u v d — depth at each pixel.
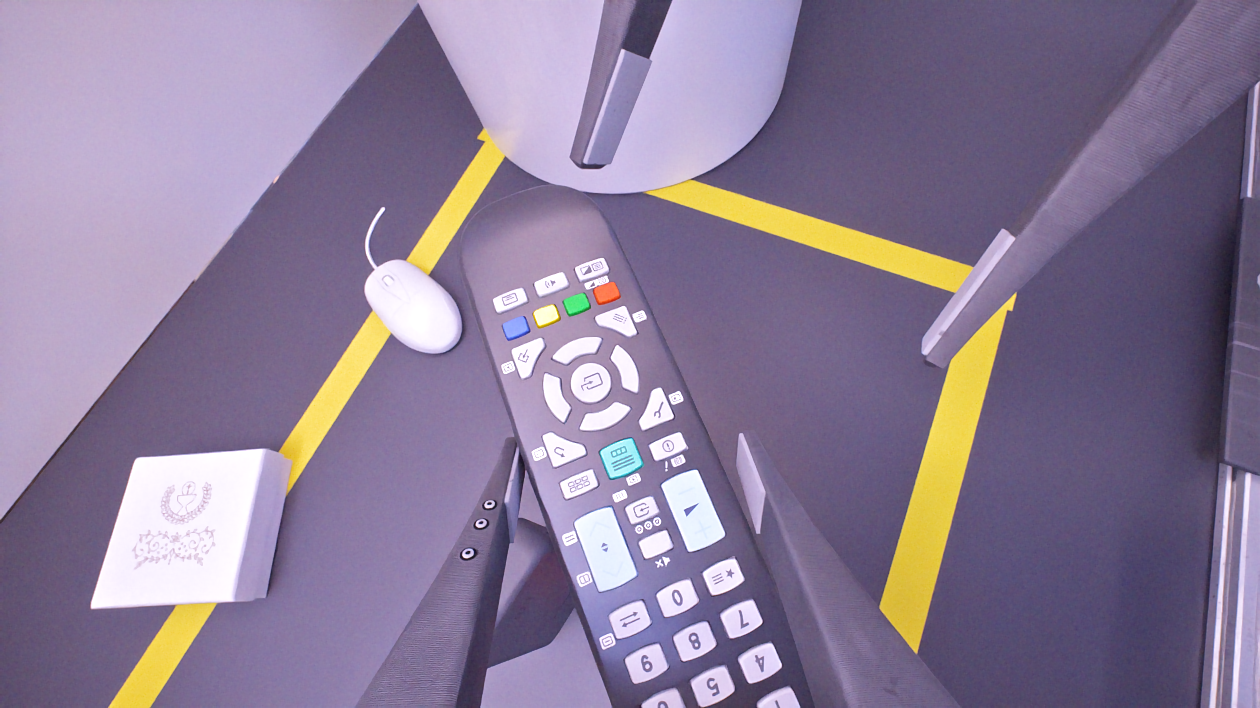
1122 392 0.344
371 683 0.100
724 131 0.406
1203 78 0.084
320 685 0.325
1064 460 0.332
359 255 0.443
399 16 0.544
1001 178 0.412
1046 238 0.098
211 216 0.445
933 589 0.313
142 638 0.345
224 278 0.448
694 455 0.157
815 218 0.415
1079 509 0.321
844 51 0.476
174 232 0.424
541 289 0.170
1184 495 0.319
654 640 0.143
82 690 0.337
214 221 0.449
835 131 0.444
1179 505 0.317
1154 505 0.318
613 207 0.437
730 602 0.146
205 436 0.395
